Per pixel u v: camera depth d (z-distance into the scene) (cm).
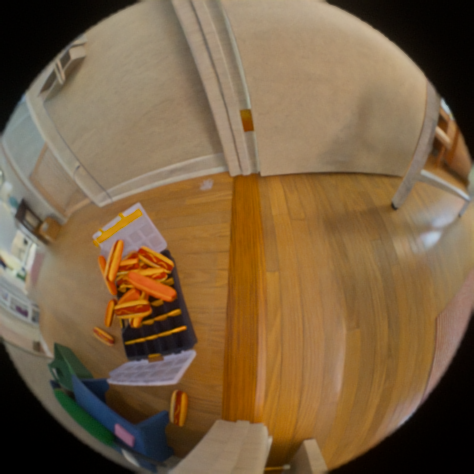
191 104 45.1
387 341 21.7
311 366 26.7
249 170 64.9
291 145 48.9
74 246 77.9
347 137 40.9
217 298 42.0
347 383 20.2
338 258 39.5
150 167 71.2
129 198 82.6
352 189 50.9
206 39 18.3
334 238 42.9
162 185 78.9
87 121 38.8
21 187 48.0
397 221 38.3
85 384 18.2
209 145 62.3
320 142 45.8
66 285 60.1
